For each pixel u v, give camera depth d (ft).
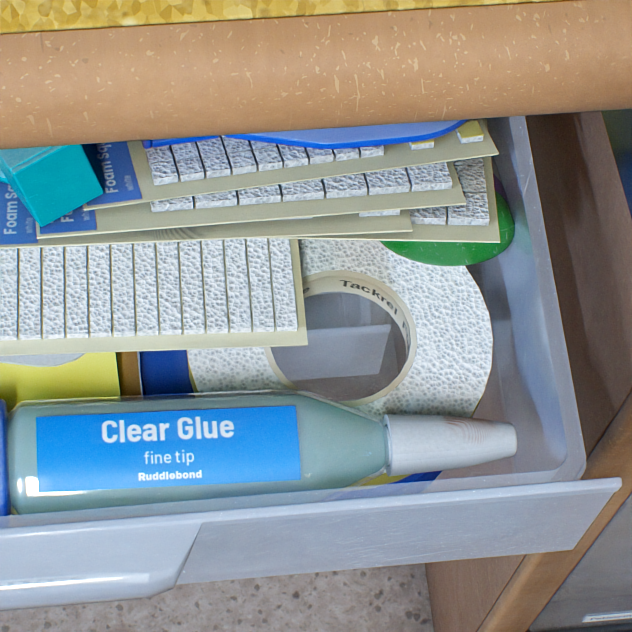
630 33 0.871
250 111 0.870
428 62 0.864
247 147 1.740
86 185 1.664
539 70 0.873
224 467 1.661
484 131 1.782
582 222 1.898
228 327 1.727
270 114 0.874
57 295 1.723
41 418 1.662
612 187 1.765
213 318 1.721
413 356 1.808
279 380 1.789
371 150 1.744
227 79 0.856
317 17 0.863
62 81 0.847
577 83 0.881
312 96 0.867
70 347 1.703
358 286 1.858
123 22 0.856
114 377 1.763
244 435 1.671
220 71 0.854
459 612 2.939
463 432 1.707
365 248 1.854
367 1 0.868
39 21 0.853
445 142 1.768
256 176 1.723
